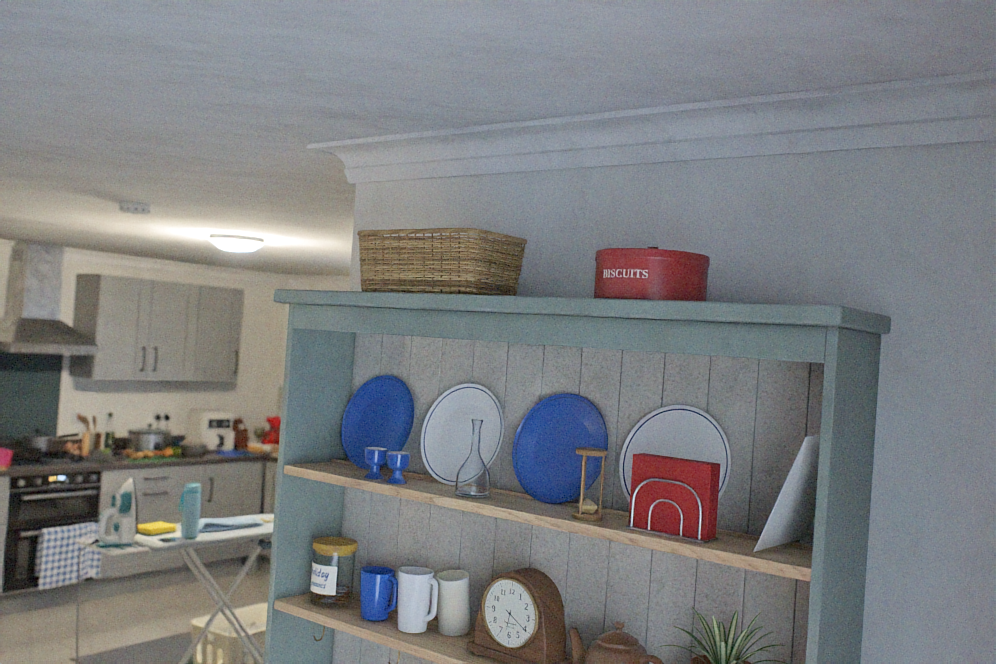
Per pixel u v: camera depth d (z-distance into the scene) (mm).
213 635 5426
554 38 1460
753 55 1476
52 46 1691
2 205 4288
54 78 1919
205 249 5987
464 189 2201
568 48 1504
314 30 1501
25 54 1756
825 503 1441
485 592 1874
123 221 4623
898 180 1624
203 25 1514
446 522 2135
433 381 2180
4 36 1650
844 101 1638
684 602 1781
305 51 1617
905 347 1603
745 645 1641
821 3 1246
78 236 5668
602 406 1909
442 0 1330
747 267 1779
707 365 1778
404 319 1979
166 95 1998
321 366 2260
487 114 1971
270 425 8124
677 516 1631
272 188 3209
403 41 1526
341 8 1391
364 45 1561
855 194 1666
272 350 8267
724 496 1744
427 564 2163
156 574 6872
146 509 6728
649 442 1825
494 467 2063
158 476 6778
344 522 2329
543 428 1976
